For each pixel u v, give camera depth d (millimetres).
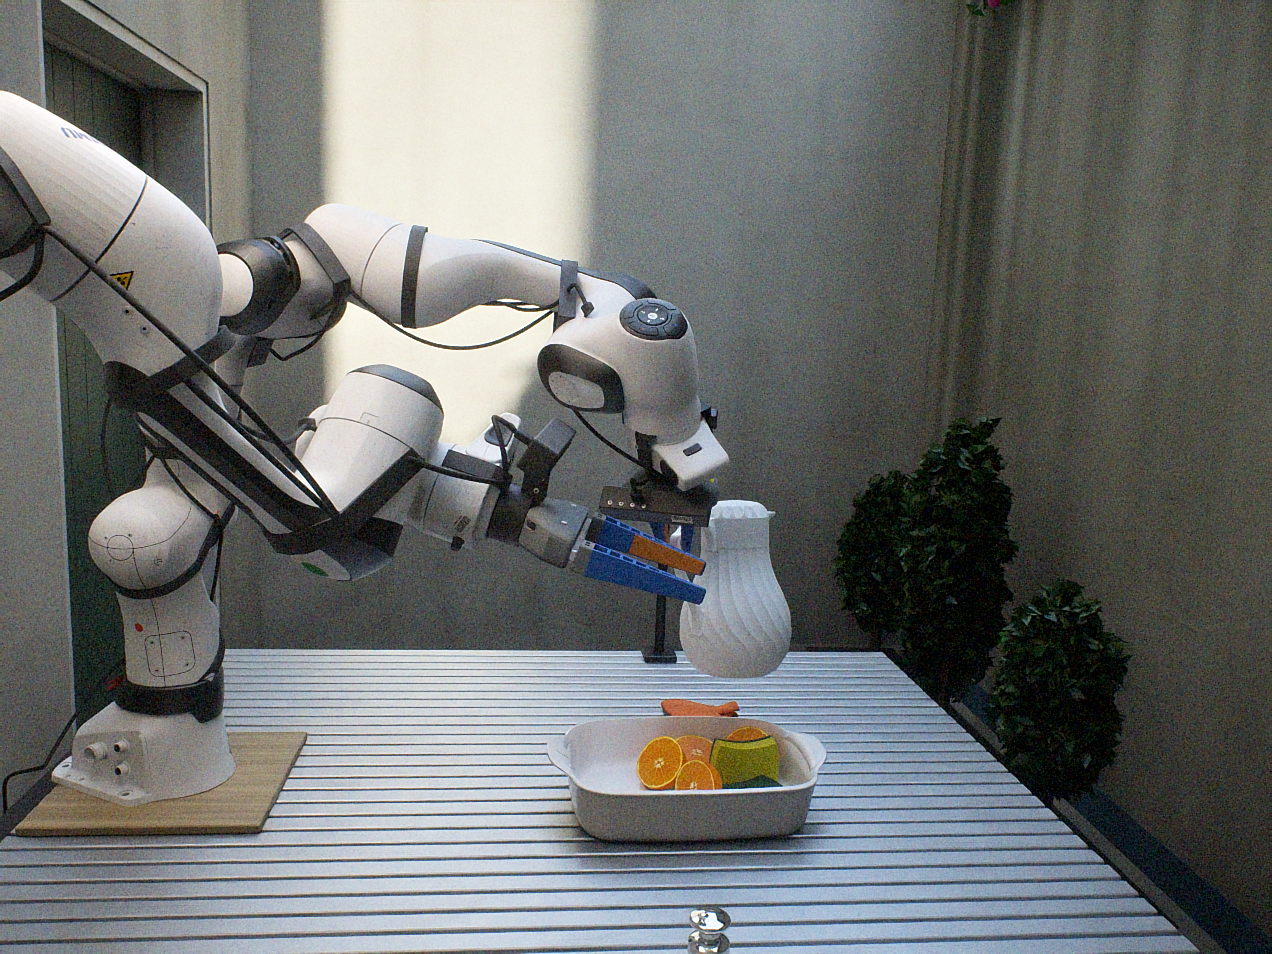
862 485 3381
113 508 1163
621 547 987
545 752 1471
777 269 3245
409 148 3101
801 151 3192
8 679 1738
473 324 3200
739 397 3302
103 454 1267
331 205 1167
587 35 3088
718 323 3258
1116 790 2178
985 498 2419
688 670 1836
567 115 3121
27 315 1769
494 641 3371
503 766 1419
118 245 661
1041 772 1959
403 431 826
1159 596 2045
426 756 1441
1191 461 1956
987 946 1048
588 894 1113
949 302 3158
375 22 3036
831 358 3305
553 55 3090
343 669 1781
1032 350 2609
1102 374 2277
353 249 1133
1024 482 2633
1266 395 1757
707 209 3198
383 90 3069
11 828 1208
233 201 2898
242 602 3090
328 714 1575
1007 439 2737
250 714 1563
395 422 823
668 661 1874
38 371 1813
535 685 1732
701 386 3287
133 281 673
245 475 745
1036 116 2621
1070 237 2433
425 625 3345
